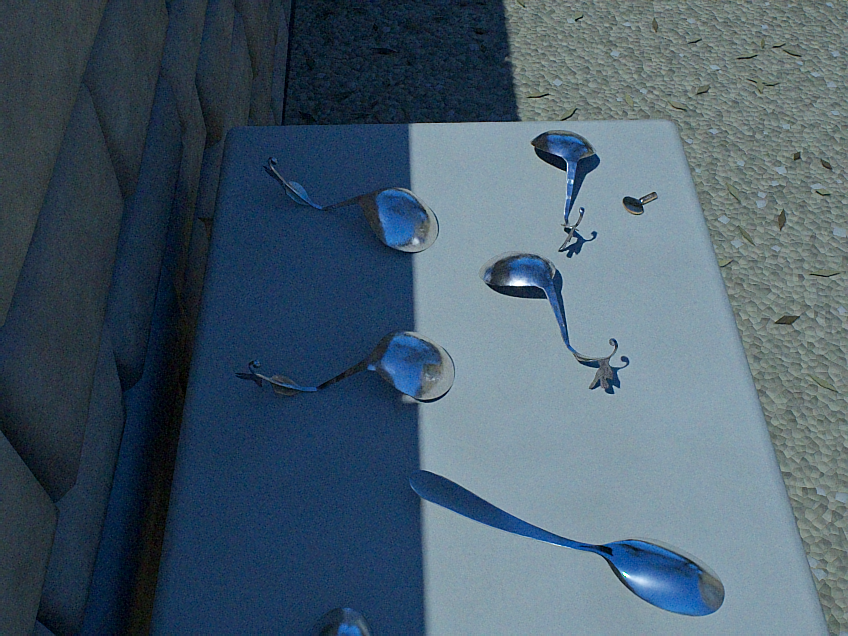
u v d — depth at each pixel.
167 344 0.790
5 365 0.491
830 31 1.760
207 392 0.691
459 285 0.756
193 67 0.933
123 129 0.696
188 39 0.914
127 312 0.698
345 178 0.834
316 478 0.647
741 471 0.651
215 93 1.025
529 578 0.602
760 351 1.295
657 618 0.586
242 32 1.218
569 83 1.662
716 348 0.717
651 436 0.669
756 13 1.796
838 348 1.299
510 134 0.871
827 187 1.498
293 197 0.804
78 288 0.579
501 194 0.821
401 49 1.723
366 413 0.680
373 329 0.728
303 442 0.665
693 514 0.631
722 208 1.468
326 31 1.749
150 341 0.762
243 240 0.787
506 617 0.587
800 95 1.642
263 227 0.796
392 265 0.769
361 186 0.827
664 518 0.629
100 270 0.627
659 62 1.700
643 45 1.732
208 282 0.760
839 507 1.148
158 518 0.772
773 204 1.474
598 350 0.716
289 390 0.683
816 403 1.242
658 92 1.646
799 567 0.608
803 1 1.821
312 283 0.757
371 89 1.650
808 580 0.604
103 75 0.657
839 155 1.545
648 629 0.582
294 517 0.629
